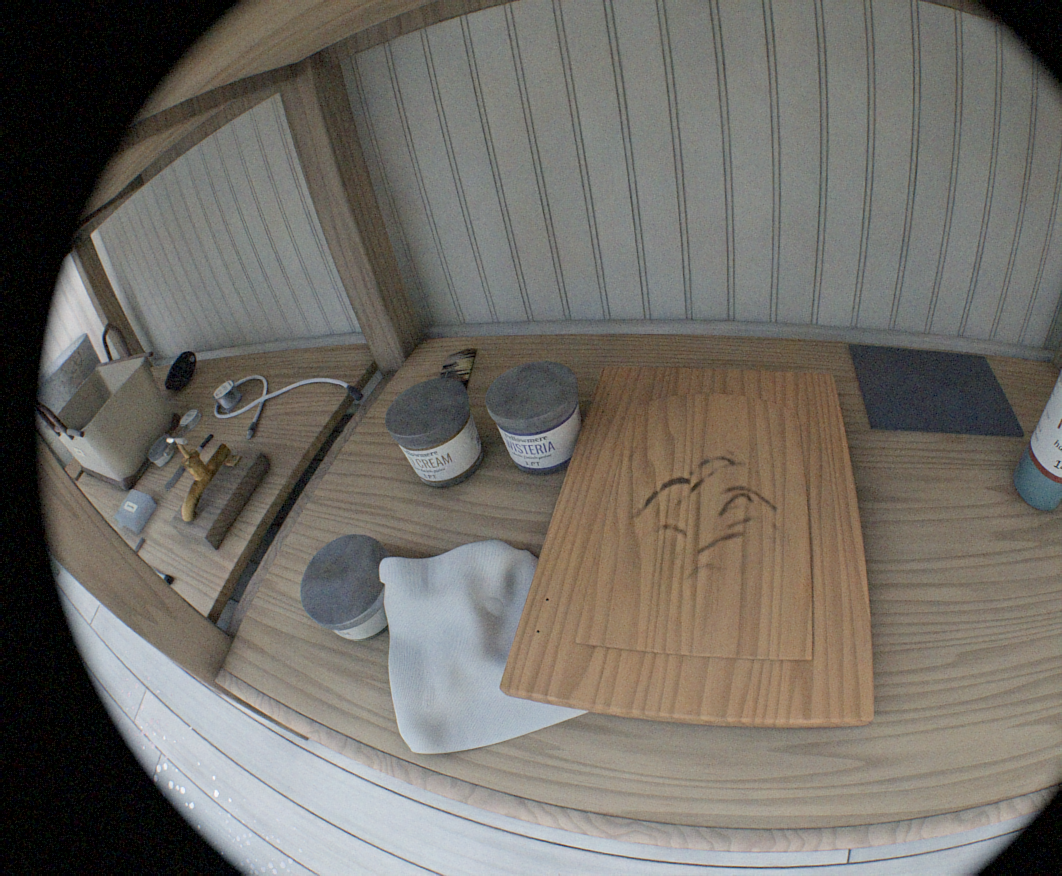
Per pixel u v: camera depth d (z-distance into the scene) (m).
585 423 0.551
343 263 0.661
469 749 0.342
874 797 0.266
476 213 0.698
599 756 0.332
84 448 0.582
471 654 0.381
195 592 0.472
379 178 0.670
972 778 0.249
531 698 0.345
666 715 0.319
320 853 0.389
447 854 0.408
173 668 0.581
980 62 0.370
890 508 0.458
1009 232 0.521
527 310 0.810
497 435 0.613
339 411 0.716
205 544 0.522
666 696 0.329
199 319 0.967
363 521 0.536
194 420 0.760
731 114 0.533
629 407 0.562
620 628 0.372
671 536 0.429
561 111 0.569
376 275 0.679
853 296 0.673
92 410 0.753
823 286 0.675
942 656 0.336
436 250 0.754
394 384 0.730
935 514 0.441
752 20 0.434
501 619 0.424
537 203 0.673
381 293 0.697
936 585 0.386
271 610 0.452
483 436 0.615
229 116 0.509
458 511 0.532
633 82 0.526
